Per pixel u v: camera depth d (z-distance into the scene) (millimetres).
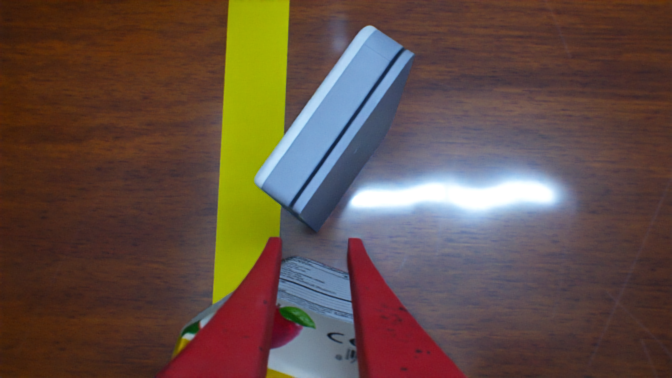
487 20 364
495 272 347
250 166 357
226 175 357
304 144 216
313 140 216
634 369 338
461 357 342
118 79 366
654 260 345
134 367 345
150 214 356
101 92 365
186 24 369
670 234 347
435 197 353
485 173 353
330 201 299
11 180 360
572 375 339
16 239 356
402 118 359
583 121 356
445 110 359
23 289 352
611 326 342
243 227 353
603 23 362
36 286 352
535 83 359
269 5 369
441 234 350
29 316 350
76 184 359
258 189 355
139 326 348
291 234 352
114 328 348
